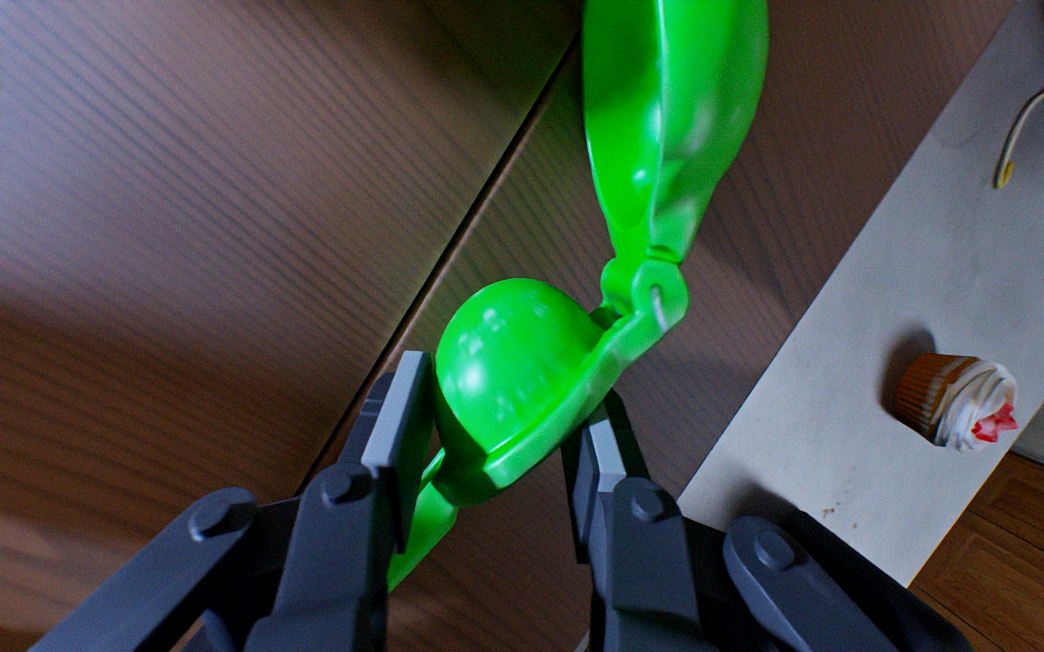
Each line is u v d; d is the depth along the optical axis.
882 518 0.366
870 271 0.287
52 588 0.115
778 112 0.144
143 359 0.108
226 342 0.113
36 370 0.102
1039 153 0.306
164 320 0.107
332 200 0.111
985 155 0.291
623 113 0.120
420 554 0.108
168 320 0.108
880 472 0.348
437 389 0.095
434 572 0.150
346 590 0.051
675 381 0.160
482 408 0.084
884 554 0.382
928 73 0.158
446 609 0.156
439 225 0.121
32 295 0.098
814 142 0.151
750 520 0.063
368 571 0.054
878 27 0.147
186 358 0.111
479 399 0.084
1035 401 0.391
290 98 0.103
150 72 0.095
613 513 0.063
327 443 0.130
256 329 0.114
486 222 0.125
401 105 0.111
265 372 0.117
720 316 0.158
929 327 0.320
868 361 0.310
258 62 0.100
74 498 0.112
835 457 0.326
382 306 0.122
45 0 0.087
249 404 0.118
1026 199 0.315
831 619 0.051
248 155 0.104
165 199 0.101
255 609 0.060
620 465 0.072
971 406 0.287
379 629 0.067
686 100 0.069
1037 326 0.361
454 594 0.155
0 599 0.112
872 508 0.358
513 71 0.116
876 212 0.275
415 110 0.112
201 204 0.103
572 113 0.124
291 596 0.051
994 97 0.280
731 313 0.160
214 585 0.054
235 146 0.103
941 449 0.366
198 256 0.106
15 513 0.109
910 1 0.148
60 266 0.099
